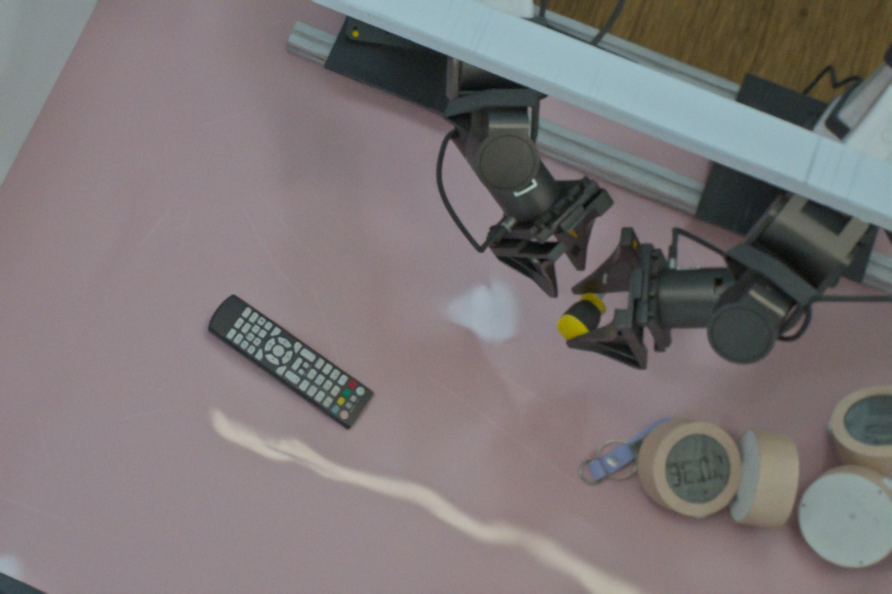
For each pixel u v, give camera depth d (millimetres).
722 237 1690
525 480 1597
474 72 1325
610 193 1706
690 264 1679
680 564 1570
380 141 1725
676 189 1676
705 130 906
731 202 1665
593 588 1561
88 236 1685
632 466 1603
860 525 1517
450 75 1350
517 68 918
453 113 1322
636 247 1379
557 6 2807
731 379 1636
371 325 1653
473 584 1561
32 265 1673
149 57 1759
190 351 1642
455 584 1561
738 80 2759
